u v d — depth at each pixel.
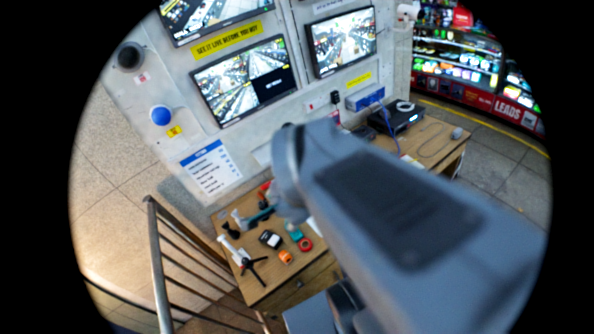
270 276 0.843
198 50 0.713
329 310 0.540
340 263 0.133
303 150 0.187
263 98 0.892
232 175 1.093
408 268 0.074
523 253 0.063
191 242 1.129
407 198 0.101
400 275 0.074
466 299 0.060
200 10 0.592
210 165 0.996
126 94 0.654
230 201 1.198
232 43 0.763
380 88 1.214
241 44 0.783
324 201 0.121
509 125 2.191
